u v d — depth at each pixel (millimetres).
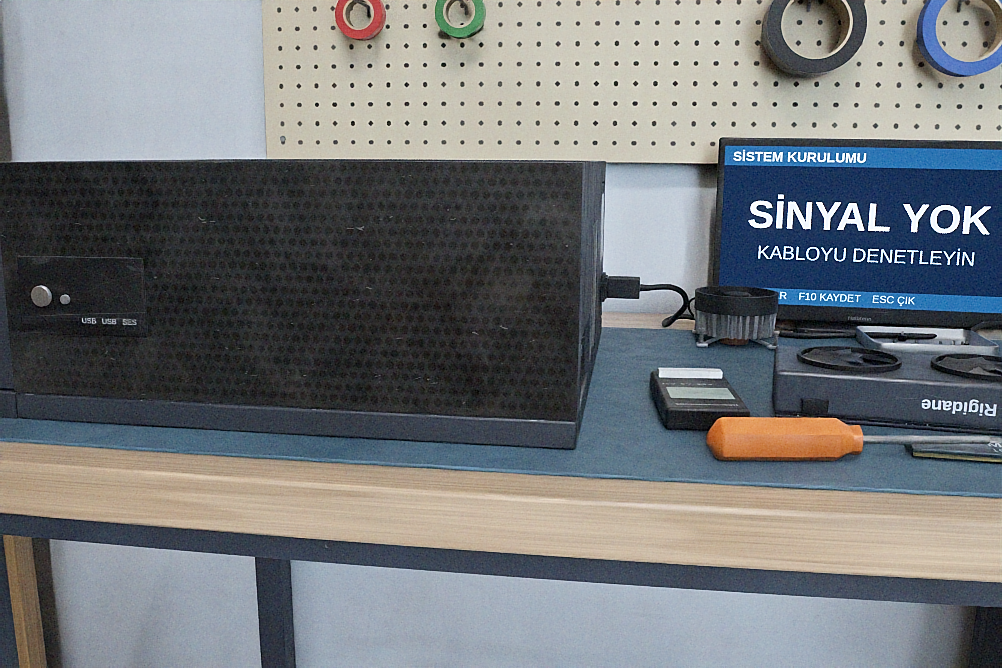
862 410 699
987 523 523
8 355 698
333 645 1413
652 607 1322
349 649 1410
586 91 1165
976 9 1077
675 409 686
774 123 1138
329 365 655
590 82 1162
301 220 638
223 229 648
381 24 1147
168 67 1276
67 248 669
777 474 594
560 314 623
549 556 620
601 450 642
